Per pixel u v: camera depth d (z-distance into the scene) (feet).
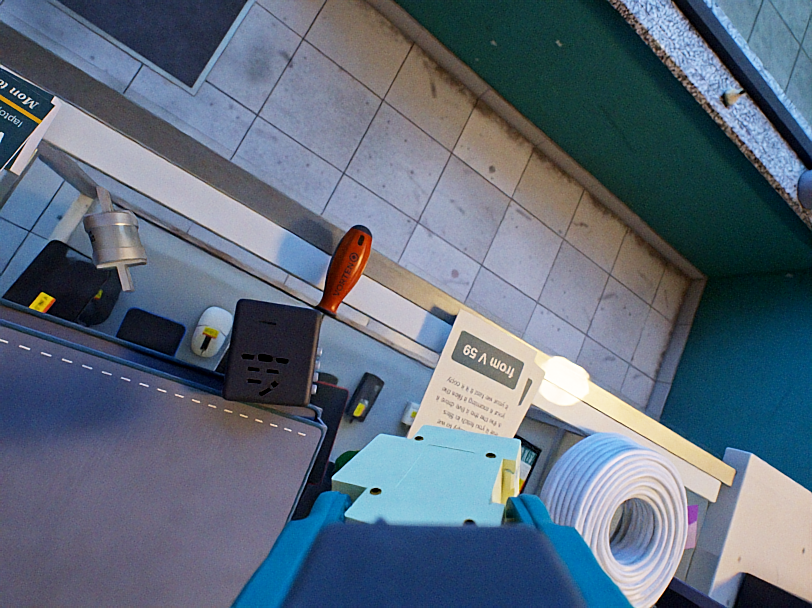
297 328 0.853
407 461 0.545
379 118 4.399
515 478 0.561
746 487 1.785
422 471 0.520
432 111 4.644
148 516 0.816
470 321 1.201
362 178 4.334
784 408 4.676
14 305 0.807
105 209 0.818
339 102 4.228
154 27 3.571
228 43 3.816
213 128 3.774
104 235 0.800
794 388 4.685
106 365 0.786
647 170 4.803
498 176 5.001
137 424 0.807
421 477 0.505
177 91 3.658
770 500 1.858
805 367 4.689
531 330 5.223
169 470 0.829
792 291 5.166
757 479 1.816
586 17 3.530
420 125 4.587
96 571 0.783
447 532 0.169
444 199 4.715
